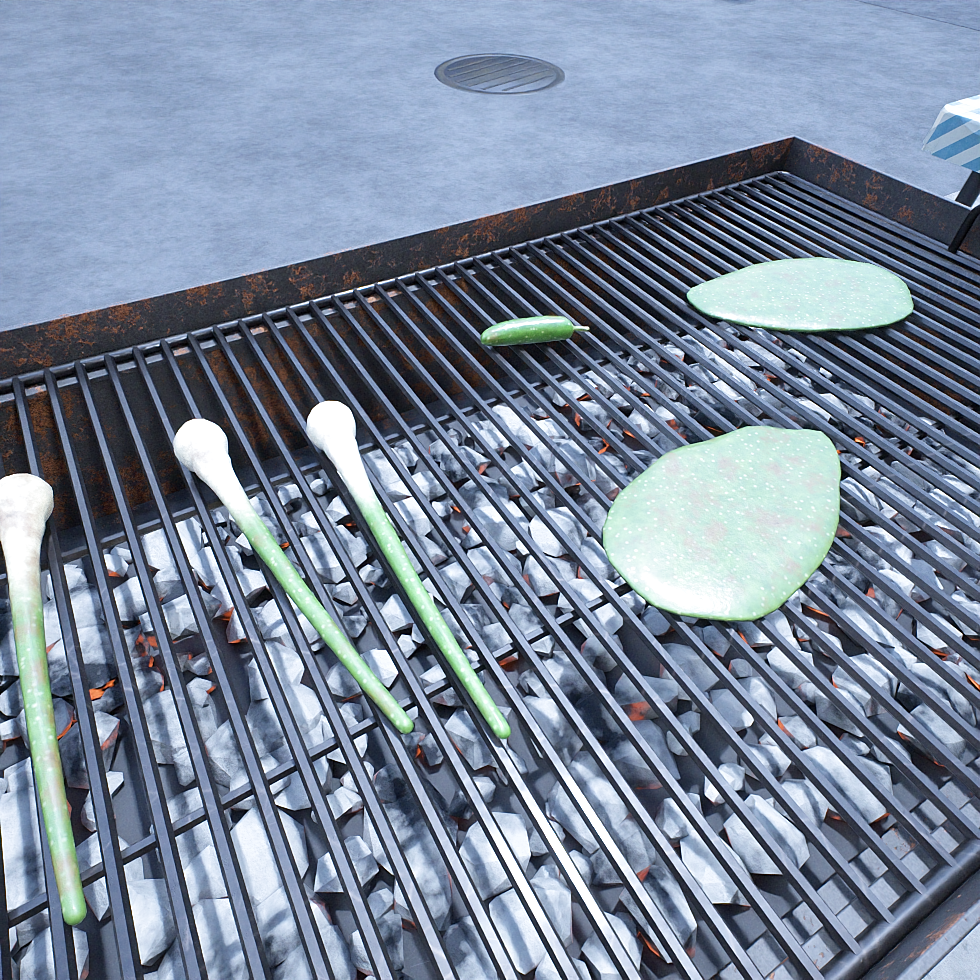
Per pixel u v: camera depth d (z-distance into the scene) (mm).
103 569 322
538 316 451
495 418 403
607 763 264
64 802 243
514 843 349
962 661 429
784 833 349
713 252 696
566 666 417
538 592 460
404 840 350
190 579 318
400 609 444
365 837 356
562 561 473
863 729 278
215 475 339
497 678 288
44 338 417
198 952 222
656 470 366
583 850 357
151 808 250
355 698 415
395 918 327
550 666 419
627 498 353
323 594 314
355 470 345
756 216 595
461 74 3487
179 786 378
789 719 400
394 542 318
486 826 247
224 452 352
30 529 314
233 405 516
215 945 316
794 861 342
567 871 238
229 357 437
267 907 326
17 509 317
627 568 320
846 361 453
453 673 288
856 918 238
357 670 278
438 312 560
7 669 408
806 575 324
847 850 365
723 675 291
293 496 510
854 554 338
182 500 533
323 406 364
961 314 496
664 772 262
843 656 299
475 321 587
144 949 313
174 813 360
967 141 919
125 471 505
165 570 458
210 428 354
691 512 345
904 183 579
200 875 336
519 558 492
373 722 279
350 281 499
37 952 316
